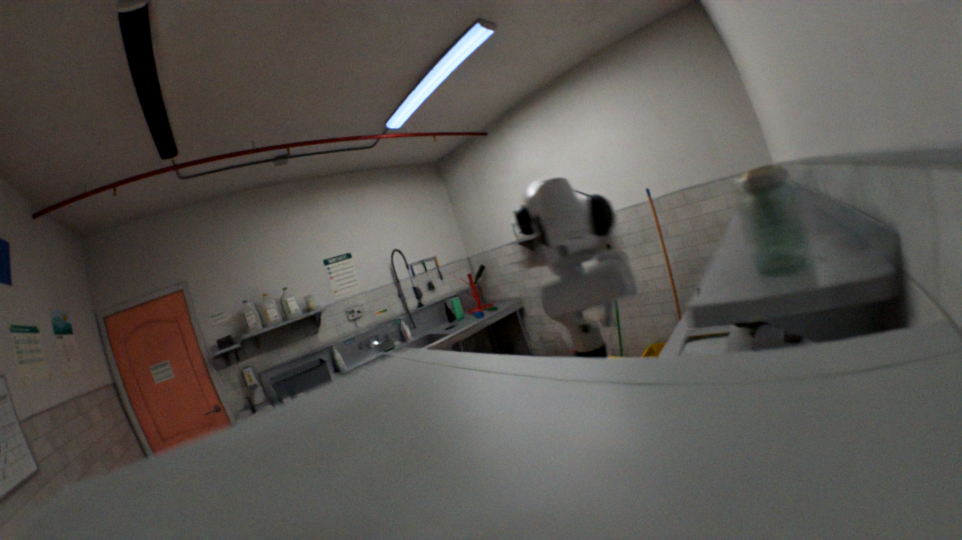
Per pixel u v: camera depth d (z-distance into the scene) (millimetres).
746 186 293
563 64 2245
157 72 707
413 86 1969
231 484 144
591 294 596
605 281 574
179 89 910
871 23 73
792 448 70
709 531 60
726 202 1828
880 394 57
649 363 183
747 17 463
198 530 89
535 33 1727
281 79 1309
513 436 158
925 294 93
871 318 208
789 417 84
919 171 82
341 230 2962
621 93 2135
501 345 3941
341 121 2049
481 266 3629
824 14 134
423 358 367
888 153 121
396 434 193
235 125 1452
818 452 60
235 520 105
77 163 687
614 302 2685
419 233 3553
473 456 149
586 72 2269
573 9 1527
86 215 1046
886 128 116
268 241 2465
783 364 115
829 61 179
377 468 155
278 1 822
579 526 85
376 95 1905
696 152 1887
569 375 209
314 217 2794
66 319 809
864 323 216
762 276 302
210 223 2108
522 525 93
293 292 2558
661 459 102
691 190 1989
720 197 1850
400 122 2324
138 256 1602
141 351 1511
